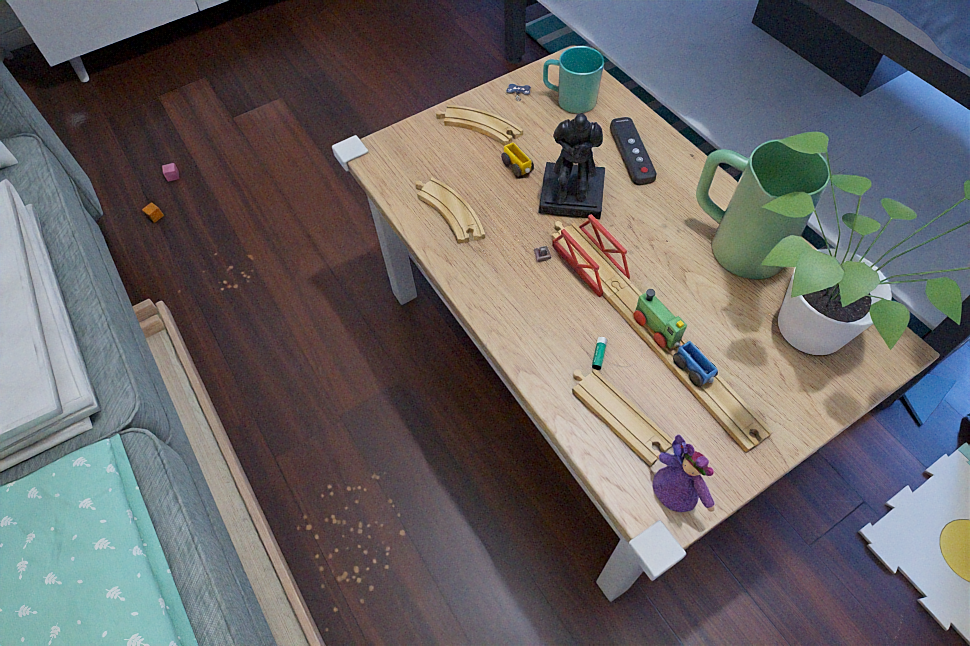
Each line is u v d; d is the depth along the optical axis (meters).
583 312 1.006
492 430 1.402
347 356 1.508
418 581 1.244
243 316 1.575
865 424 1.384
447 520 1.303
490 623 1.201
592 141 1.006
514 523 1.297
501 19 2.174
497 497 1.325
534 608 1.213
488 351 0.981
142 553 0.831
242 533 1.268
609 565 1.084
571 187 1.108
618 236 1.083
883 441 1.363
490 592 1.230
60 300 1.037
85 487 0.869
